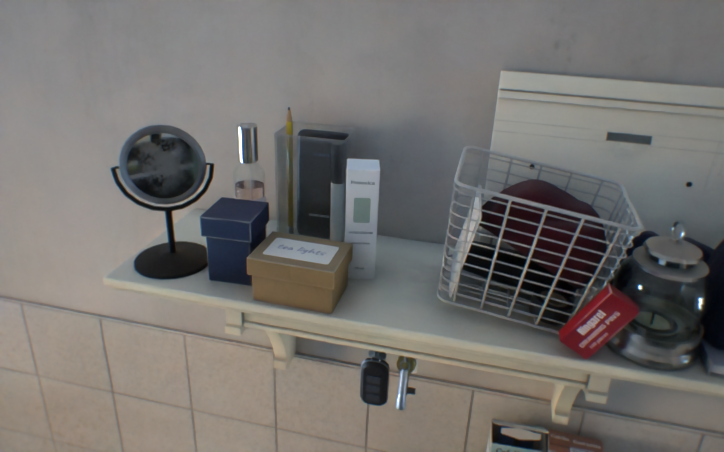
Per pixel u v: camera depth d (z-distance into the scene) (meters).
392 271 0.693
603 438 0.818
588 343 0.544
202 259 0.689
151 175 0.644
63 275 0.951
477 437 0.869
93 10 0.758
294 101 0.741
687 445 0.790
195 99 0.773
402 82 0.699
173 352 0.949
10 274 0.979
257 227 0.636
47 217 0.912
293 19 0.701
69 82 0.808
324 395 0.908
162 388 0.987
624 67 0.636
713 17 0.599
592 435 0.820
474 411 0.852
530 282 0.565
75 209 0.892
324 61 0.712
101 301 0.954
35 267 0.959
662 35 0.616
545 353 0.559
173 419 1.011
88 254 0.921
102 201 0.874
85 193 0.876
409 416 0.884
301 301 0.607
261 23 0.712
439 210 0.752
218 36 0.732
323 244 0.635
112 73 0.787
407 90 0.702
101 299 0.952
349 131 0.739
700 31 0.606
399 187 0.752
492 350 0.568
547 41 0.644
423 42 0.676
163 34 0.748
